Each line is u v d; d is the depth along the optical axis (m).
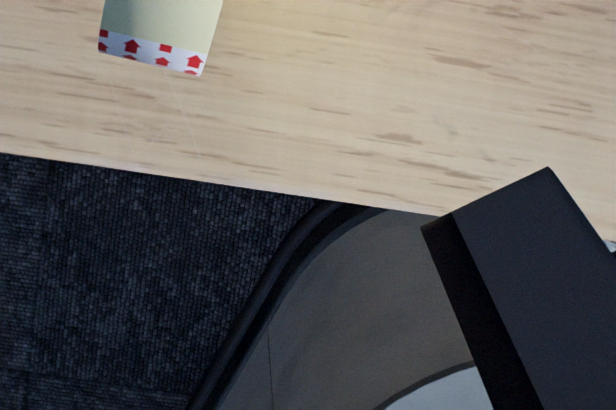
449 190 0.276
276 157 0.271
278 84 0.265
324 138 0.270
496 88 0.268
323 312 0.727
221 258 0.869
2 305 0.871
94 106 0.265
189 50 0.214
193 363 0.894
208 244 0.865
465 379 0.575
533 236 0.052
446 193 0.276
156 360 0.892
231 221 0.860
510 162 0.274
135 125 0.267
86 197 0.848
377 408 0.582
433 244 0.056
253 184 0.273
